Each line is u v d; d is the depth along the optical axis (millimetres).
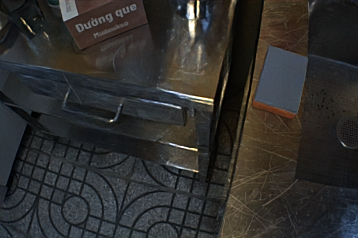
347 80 709
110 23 496
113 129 874
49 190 1294
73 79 532
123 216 1235
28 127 1415
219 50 503
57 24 554
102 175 1306
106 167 1318
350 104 685
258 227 398
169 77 491
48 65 519
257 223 400
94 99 591
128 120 881
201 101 482
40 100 928
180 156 1140
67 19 446
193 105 505
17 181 1317
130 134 865
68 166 1330
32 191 1296
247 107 463
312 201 404
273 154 434
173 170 1294
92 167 1322
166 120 596
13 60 532
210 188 1255
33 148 1373
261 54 496
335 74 717
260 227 398
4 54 540
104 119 571
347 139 654
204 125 622
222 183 1259
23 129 1313
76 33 483
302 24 514
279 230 394
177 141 849
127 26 521
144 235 1201
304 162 644
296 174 434
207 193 1249
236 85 1393
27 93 942
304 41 501
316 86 708
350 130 661
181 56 504
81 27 475
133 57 510
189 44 511
